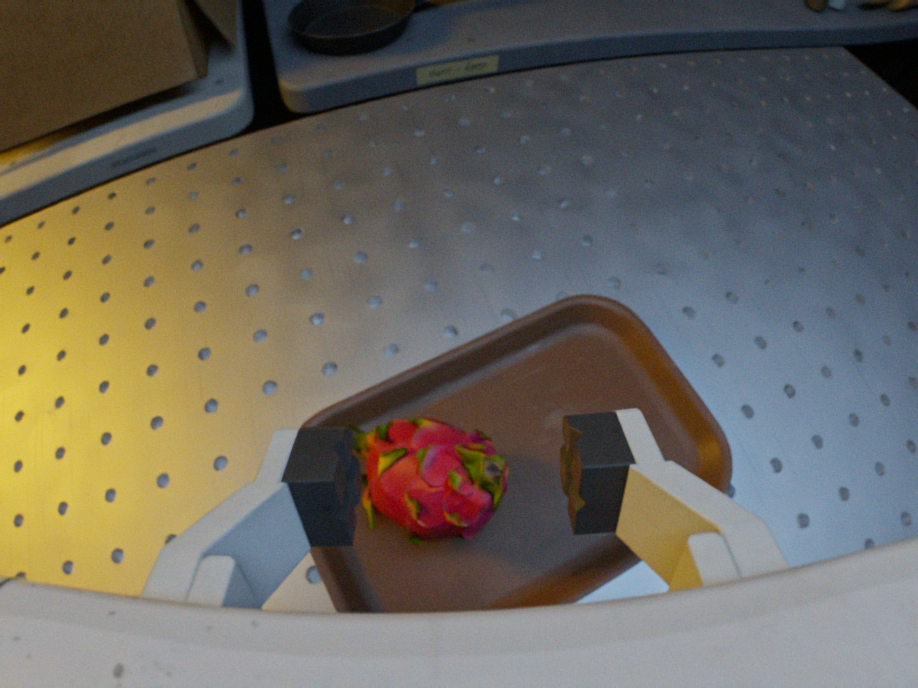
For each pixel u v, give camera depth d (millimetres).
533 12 670
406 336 426
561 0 693
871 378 406
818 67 663
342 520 91
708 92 602
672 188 511
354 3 669
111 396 398
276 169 523
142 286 453
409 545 344
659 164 529
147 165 583
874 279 461
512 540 346
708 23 683
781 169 535
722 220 492
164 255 470
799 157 548
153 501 357
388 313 437
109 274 461
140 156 565
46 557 329
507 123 556
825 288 453
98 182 568
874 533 338
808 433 383
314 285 451
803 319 436
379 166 522
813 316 438
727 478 345
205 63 600
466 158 528
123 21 480
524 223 484
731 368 412
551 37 635
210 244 475
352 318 435
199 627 52
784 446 378
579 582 318
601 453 88
